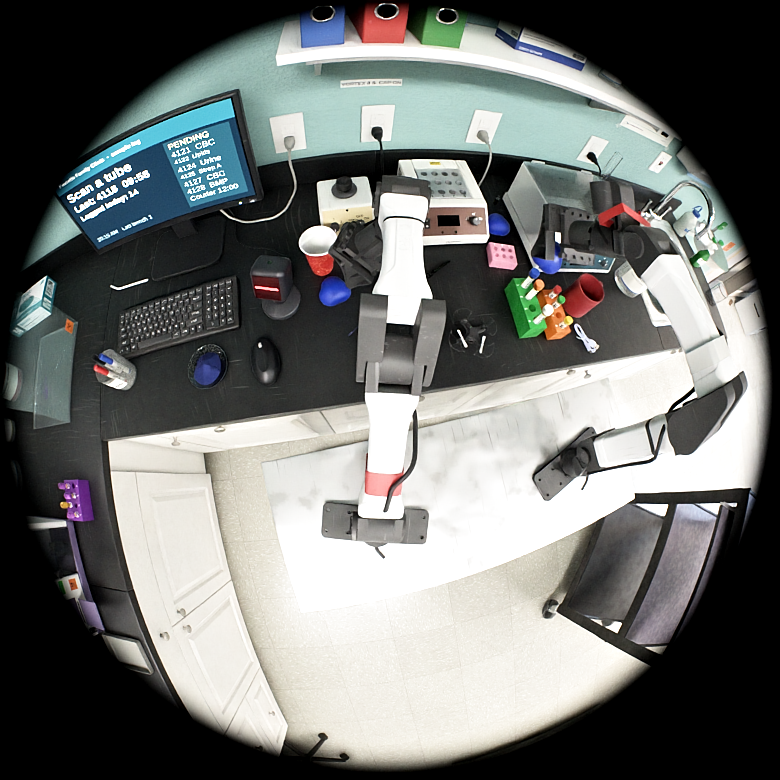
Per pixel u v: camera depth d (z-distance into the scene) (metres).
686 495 0.884
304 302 0.744
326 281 0.711
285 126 0.623
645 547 1.342
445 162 0.777
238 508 1.453
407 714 1.223
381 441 0.437
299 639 1.316
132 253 0.748
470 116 0.670
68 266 0.726
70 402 0.636
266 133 0.633
